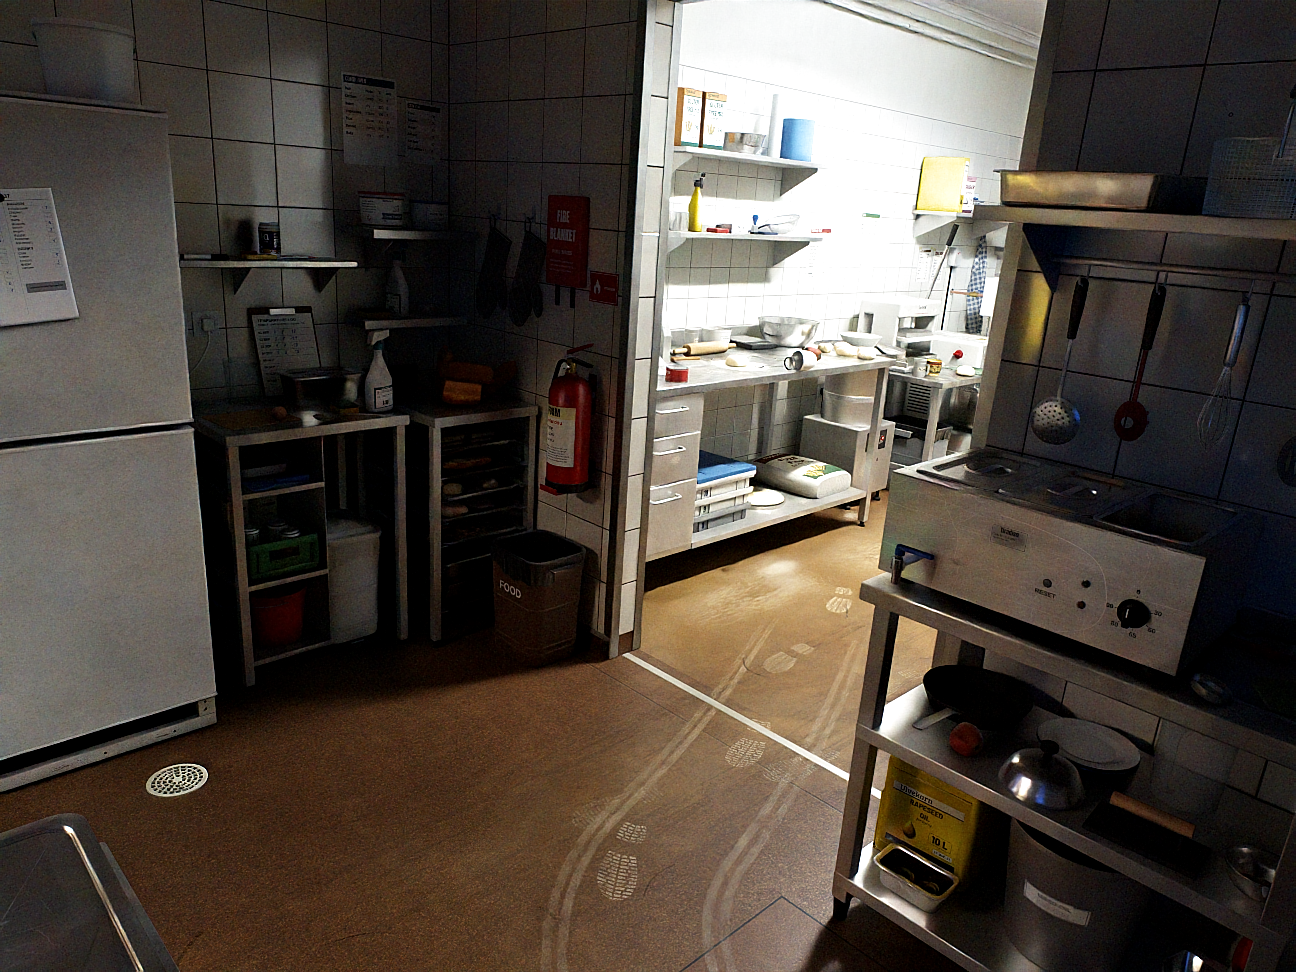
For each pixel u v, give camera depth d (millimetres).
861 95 5171
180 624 2581
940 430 5384
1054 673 1647
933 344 5972
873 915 2181
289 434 2809
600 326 3055
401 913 2094
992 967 1881
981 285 6541
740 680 3231
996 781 1832
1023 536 1694
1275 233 1480
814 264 5262
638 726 2905
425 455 3380
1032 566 1692
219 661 3130
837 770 2740
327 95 3145
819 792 2633
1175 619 1530
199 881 2150
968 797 2017
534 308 3235
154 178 2251
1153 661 1566
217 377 3134
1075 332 1896
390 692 3007
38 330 2166
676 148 4041
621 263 2934
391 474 3418
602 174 2929
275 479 2893
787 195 4946
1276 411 1731
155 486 2439
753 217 4548
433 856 2280
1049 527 1657
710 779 2660
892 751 1958
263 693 2953
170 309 2352
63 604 2358
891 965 2038
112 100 2234
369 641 3215
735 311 4897
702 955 2031
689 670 3277
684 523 3857
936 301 5586
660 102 2810
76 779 2479
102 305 2244
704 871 2289
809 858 2360
